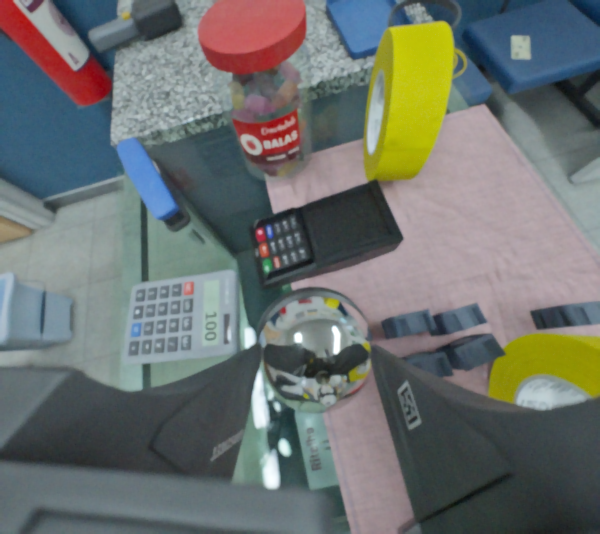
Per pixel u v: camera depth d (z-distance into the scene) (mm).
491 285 263
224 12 220
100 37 488
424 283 273
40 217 1536
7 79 982
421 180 317
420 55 198
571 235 270
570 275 256
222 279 287
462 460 58
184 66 468
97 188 1573
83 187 1543
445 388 74
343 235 266
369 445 230
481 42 1029
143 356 273
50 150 1281
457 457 60
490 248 276
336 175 337
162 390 68
